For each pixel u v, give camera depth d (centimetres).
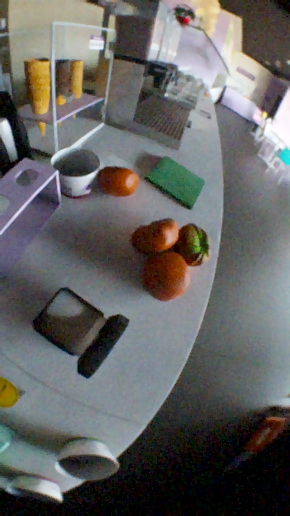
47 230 36.8
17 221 36.7
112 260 34.4
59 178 36.3
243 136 324.0
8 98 34.0
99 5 112.8
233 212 163.4
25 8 68.0
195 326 27.5
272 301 106.1
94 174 36.8
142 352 25.0
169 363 23.6
